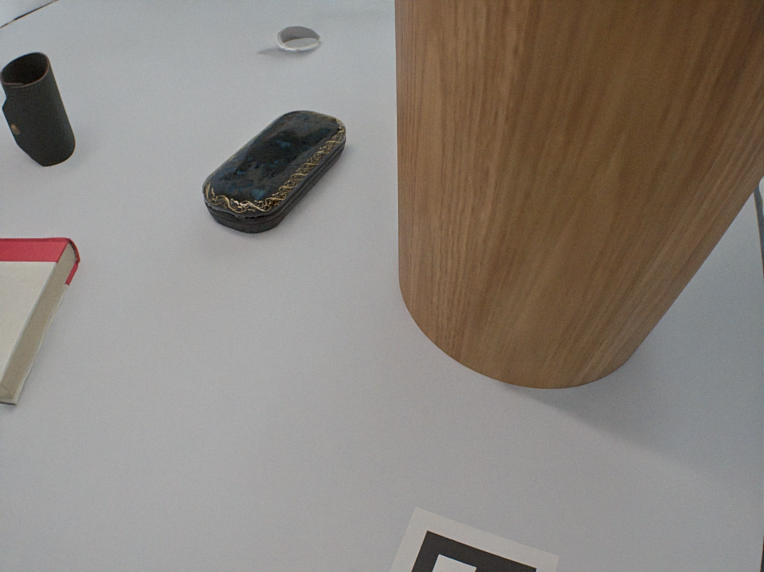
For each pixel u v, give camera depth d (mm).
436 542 280
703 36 155
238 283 408
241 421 328
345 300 400
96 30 780
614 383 354
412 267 351
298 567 268
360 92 622
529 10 176
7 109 462
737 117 179
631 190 212
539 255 257
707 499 293
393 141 549
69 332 369
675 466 310
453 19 204
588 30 169
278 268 420
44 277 367
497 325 311
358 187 494
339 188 492
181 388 342
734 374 359
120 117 579
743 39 153
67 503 282
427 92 245
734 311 403
